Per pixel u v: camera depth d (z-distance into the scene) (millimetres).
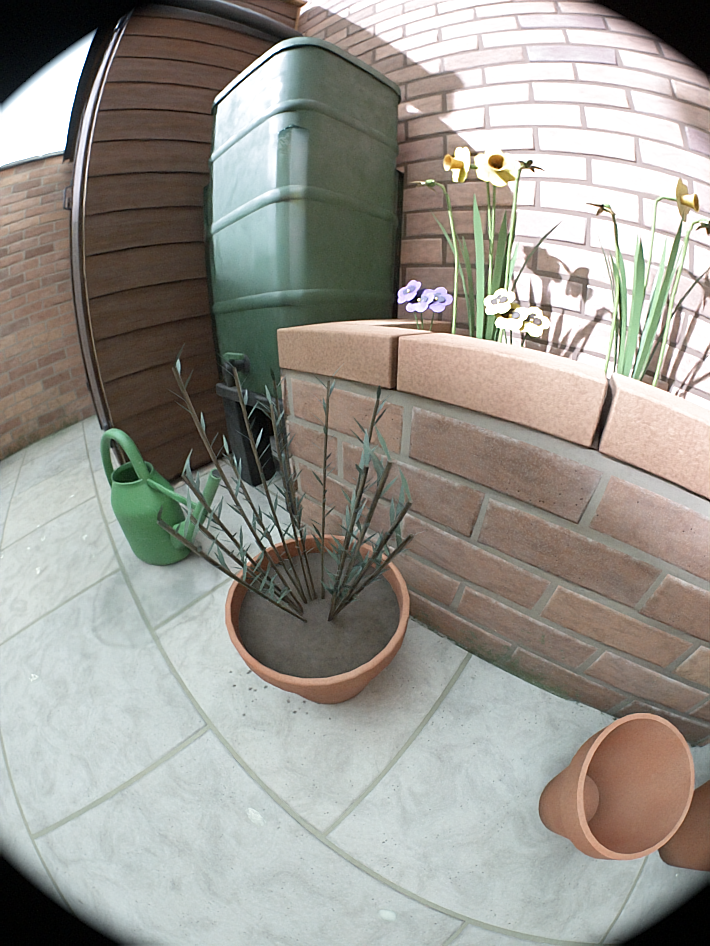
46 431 1318
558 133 289
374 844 205
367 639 323
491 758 300
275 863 169
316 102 269
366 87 297
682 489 186
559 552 295
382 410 377
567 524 280
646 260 341
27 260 762
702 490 168
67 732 230
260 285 491
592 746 184
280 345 440
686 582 200
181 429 834
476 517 353
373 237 534
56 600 445
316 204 403
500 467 305
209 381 855
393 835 215
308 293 484
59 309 1113
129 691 339
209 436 926
